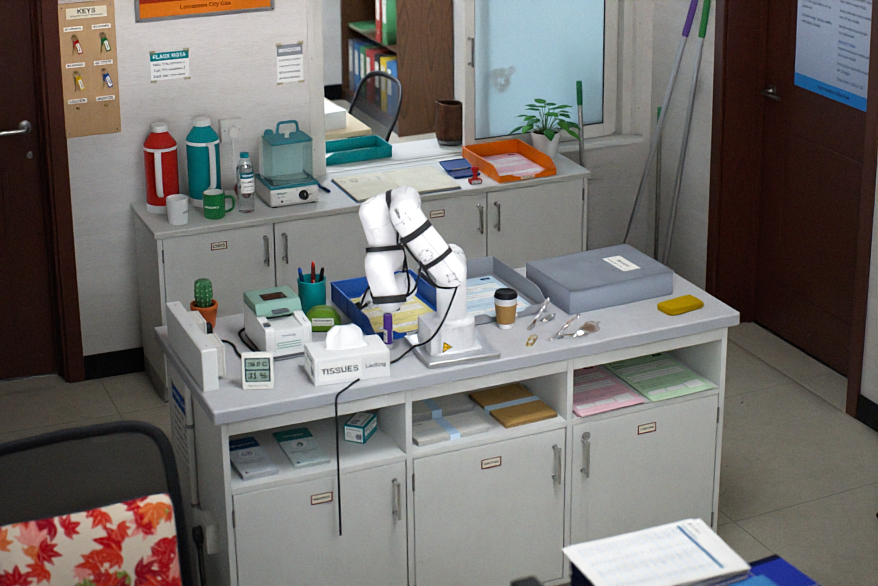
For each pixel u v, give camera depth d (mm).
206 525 4217
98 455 3552
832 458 5524
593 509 4616
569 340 4462
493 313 4638
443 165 6497
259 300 4398
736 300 6677
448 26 9400
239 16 6136
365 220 4284
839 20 5983
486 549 4495
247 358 4149
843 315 6148
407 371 4271
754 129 6520
